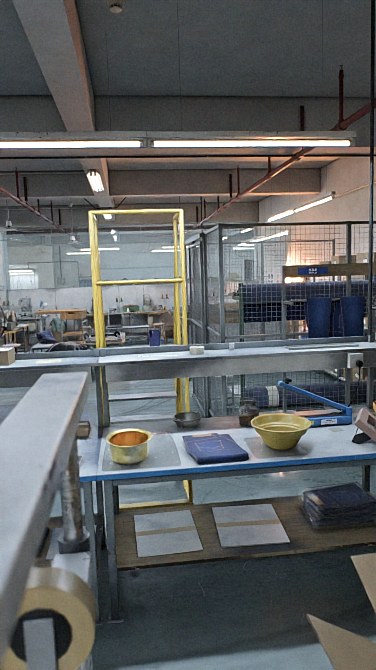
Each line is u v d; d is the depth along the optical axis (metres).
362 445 2.638
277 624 2.441
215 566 2.941
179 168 8.405
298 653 2.251
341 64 4.264
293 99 5.048
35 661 0.683
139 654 2.277
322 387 5.052
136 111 4.883
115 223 12.540
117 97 4.847
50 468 0.554
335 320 4.680
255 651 2.272
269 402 5.138
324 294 4.935
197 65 4.191
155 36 3.645
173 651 2.289
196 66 4.211
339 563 2.926
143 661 2.235
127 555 2.698
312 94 4.991
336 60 4.177
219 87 4.717
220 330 4.864
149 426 3.090
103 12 3.281
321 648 2.275
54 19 2.538
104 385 3.078
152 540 2.824
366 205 7.162
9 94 4.705
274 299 5.187
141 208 12.570
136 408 6.426
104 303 12.896
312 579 2.785
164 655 2.267
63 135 2.707
